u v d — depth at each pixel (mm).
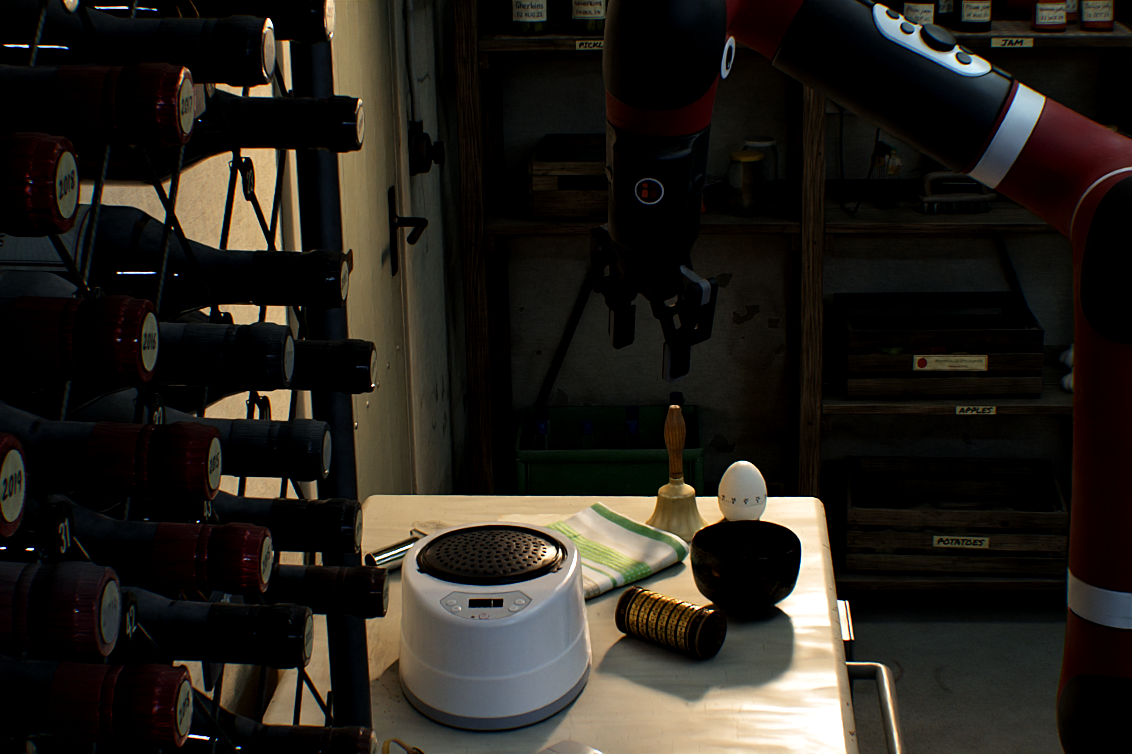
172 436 749
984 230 3823
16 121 710
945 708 3735
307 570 1154
